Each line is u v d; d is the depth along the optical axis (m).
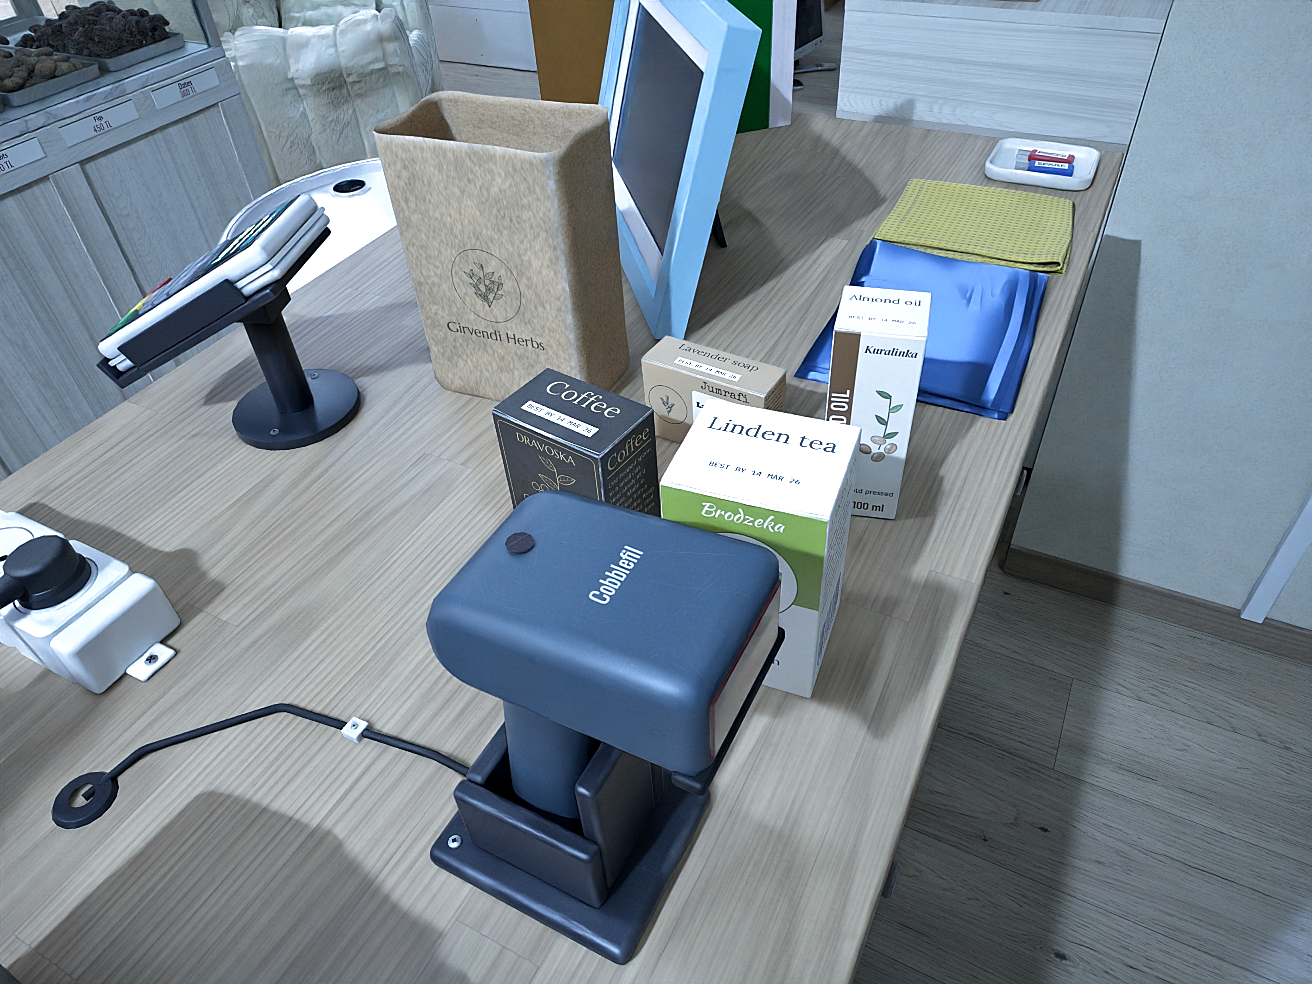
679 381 0.570
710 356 0.573
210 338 1.938
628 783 0.352
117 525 0.576
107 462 0.626
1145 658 1.554
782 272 0.775
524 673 0.262
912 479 0.568
